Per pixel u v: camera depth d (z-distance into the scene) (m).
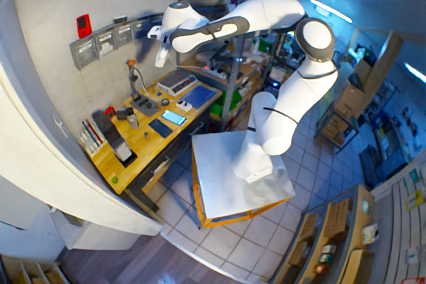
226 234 1.332
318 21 0.196
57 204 0.219
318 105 2.904
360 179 1.838
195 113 1.017
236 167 0.730
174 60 1.269
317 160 1.981
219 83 1.229
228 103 1.324
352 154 2.171
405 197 0.324
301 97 0.366
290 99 0.388
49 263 0.465
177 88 1.095
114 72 0.812
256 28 0.334
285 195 0.704
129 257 1.028
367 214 0.609
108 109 0.875
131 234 1.001
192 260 1.135
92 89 0.722
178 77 1.144
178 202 1.477
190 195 1.539
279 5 0.246
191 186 1.599
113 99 0.934
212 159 0.786
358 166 2.011
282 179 0.757
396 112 2.075
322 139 2.264
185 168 1.715
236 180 0.732
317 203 1.574
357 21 1.355
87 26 0.385
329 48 0.223
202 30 0.347
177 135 1.004
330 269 0.660
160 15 0.720
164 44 0.527
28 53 0.176
